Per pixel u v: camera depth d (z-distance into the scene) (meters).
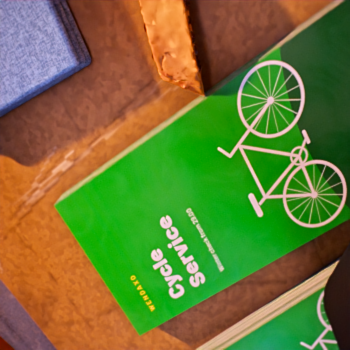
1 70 0.227
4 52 0.224
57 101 0.251
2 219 0.281
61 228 0.279
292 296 0.273
